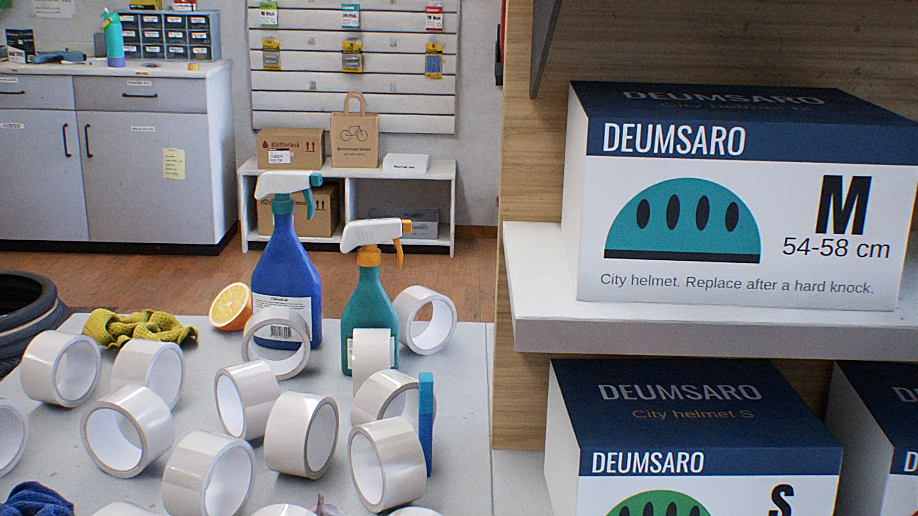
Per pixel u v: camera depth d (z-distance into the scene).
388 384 1.120
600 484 0.891
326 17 4.657
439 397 1.295
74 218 4.507
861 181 0.790
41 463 1.109
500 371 1.130
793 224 0.804
